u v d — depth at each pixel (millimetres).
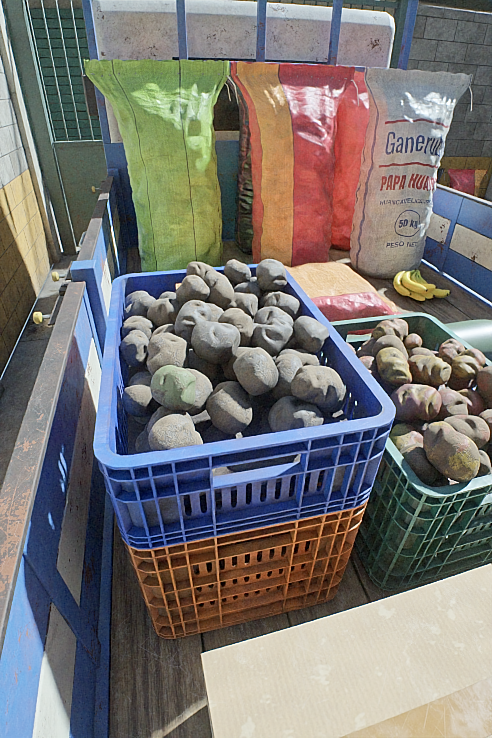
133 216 2276
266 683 456
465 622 511
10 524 424
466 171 4778
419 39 4130
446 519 641
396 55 4160
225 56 2025
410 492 599
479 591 544
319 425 495
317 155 1555
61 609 503
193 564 543
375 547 738
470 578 560
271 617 715
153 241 1618
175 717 590
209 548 552
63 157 4075
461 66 4375
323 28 2043
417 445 654
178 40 1859
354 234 1956
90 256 1090
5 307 2896
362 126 1951
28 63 3523
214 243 1698
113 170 2065
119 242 2043
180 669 644
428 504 583
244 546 564
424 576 750
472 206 1800
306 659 477
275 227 1710
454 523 664
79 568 622
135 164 1481
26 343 3043
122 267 2076
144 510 466
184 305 631
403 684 455
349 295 1394
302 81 1513
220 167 2230
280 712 433
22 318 3229
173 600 616
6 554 395
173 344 537
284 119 1489
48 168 4059
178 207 1531
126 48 1912
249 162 1962
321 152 1559
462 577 561
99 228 1309
